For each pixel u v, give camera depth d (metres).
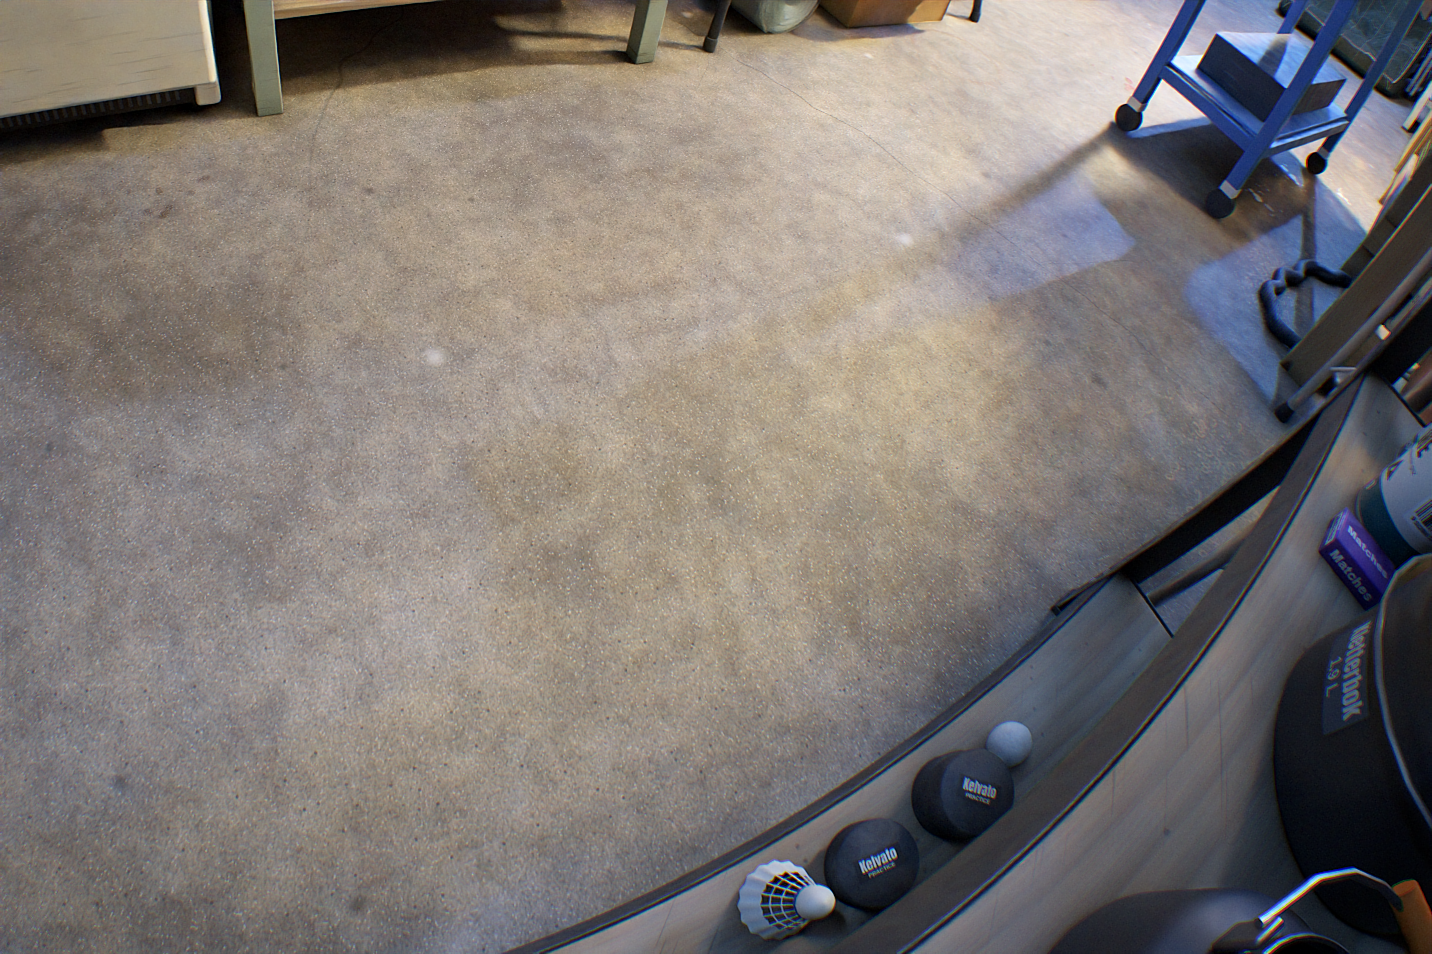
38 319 0.854
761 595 0.673
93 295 0.897
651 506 0.752
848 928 0.349
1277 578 0.235
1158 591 0.568
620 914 0.377
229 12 1.484
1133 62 1.816
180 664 0.571
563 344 0.920
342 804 0.494
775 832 0.429
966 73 1.597
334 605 0.640
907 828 0.409
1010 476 0.781
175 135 1.165
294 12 1.127
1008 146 1.370
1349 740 0.128
